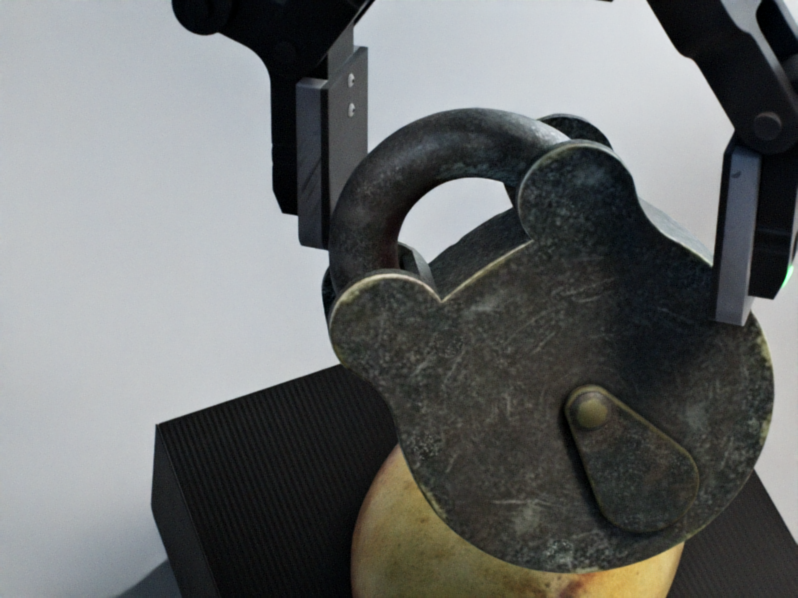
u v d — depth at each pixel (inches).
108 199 28.53
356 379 23.74
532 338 15.96
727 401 16.37
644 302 15.95
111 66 29.54
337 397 23.60
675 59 29.62
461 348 15.92
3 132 29.03
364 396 23.58
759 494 22.32
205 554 22.38
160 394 27.18
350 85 15.79
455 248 16.35
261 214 28.43
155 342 27.53
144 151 28.89
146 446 26.84
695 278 15.93
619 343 16.06
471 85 29.40
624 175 15.53
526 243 15.67
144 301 27.81
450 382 16.02
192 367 27.36
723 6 13.77
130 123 29.10
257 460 23.12
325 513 22.60
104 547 26.19
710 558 21.85
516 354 15.99
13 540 26.23
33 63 29.57
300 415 23.47
